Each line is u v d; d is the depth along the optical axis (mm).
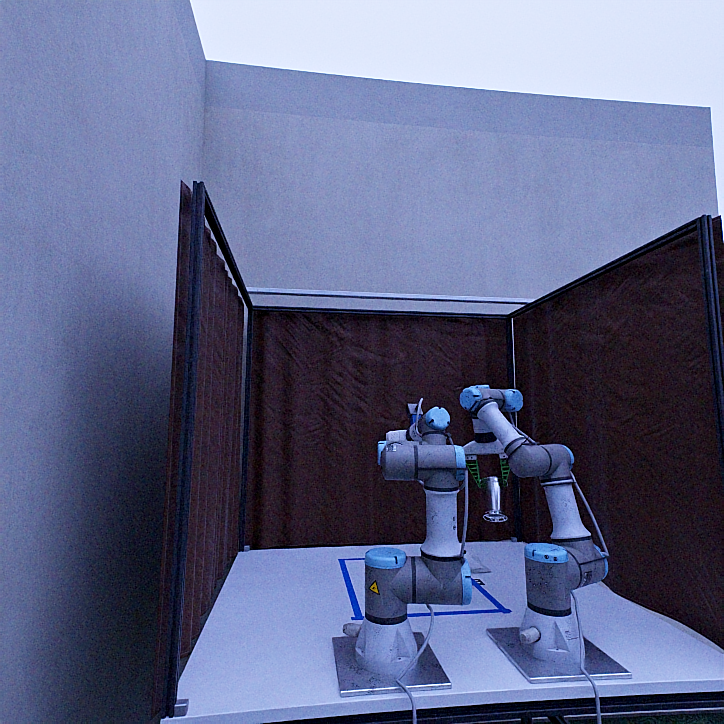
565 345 1641
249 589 1362
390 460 956
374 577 941
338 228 2073
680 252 1166
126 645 1256
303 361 1915
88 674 1037
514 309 2137
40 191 803
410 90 2209
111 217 1089
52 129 841
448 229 2145
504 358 2034
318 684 879
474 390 1219
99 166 1026
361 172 2123
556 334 1692
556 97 2311
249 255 2003
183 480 840
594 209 2260
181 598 812
